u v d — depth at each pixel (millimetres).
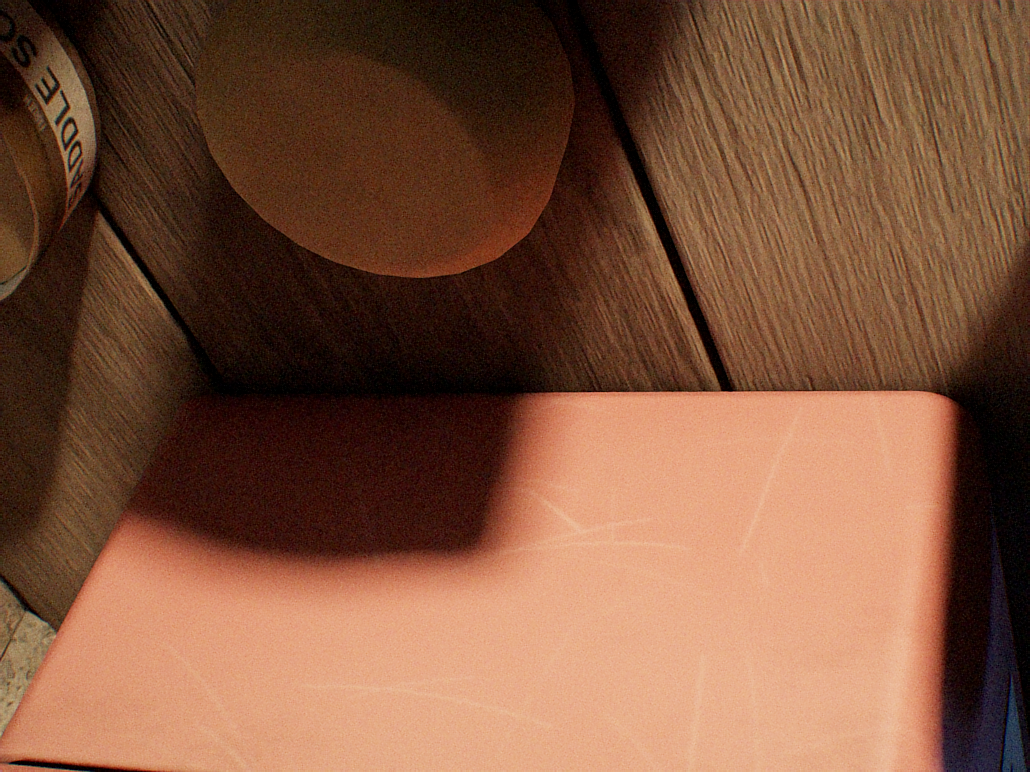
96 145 385
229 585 397
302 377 440
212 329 435
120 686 384
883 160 336
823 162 340
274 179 330
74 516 525
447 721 350
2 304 452
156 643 391
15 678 573
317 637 377
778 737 325
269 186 332
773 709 330
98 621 401
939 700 329
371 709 359
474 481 398
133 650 391
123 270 427
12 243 385
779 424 382
